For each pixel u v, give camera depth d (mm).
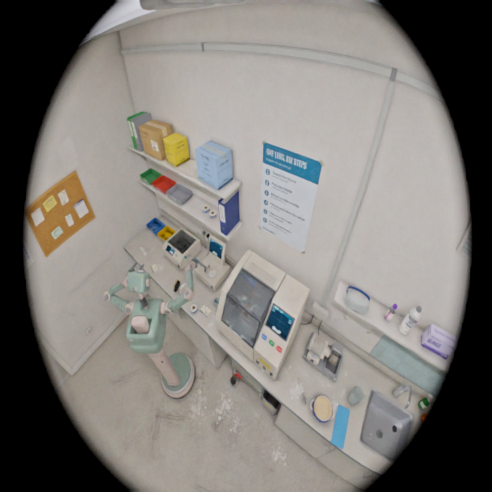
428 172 831
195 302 1992
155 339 1519
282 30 946
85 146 1793
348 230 1218
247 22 1024
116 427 2002
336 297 1350
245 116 1320
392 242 1090
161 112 1835
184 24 1251
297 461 1877
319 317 1706
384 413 1489
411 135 816
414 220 963
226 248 2208
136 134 1890
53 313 1919
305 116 1088
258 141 1348
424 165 831
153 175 2351
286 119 1162
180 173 1697
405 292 1163
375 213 1084
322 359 1636
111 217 2267
